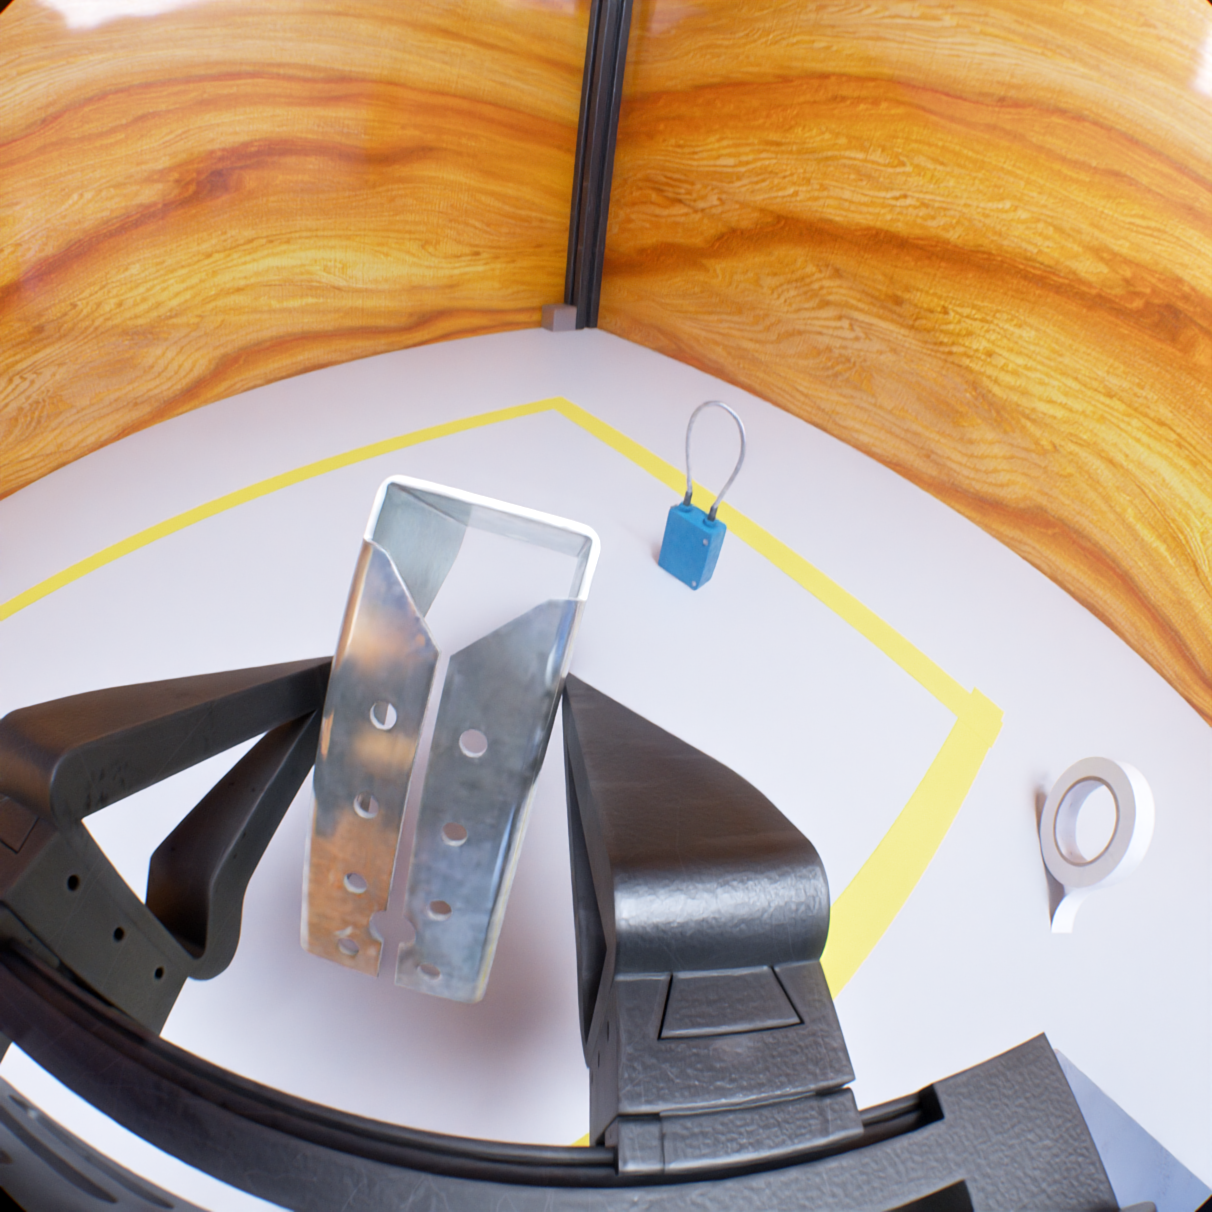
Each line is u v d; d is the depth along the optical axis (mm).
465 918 87
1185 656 239
